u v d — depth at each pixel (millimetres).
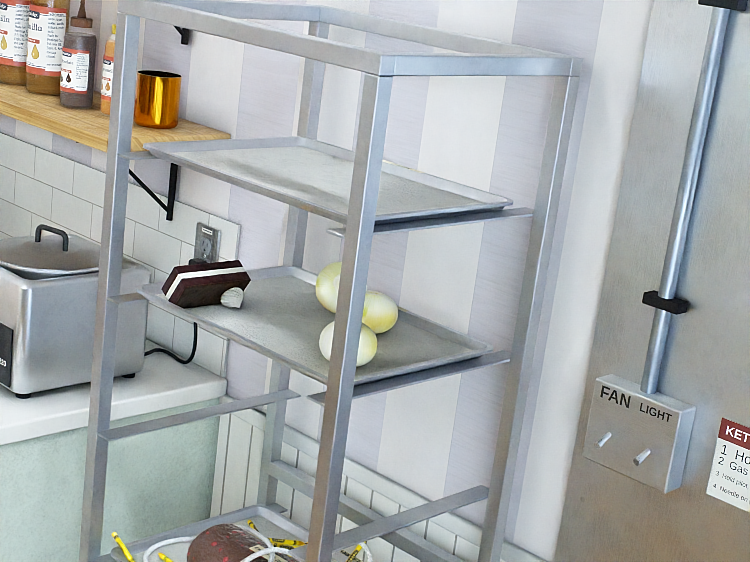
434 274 2101
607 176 1851
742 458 1725
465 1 1996
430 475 2156
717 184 1712
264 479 2355
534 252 1875
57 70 2557
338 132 2219
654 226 1786
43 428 2220
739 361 1718
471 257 2043
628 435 1804
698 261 1744
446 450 2125
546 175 1845
